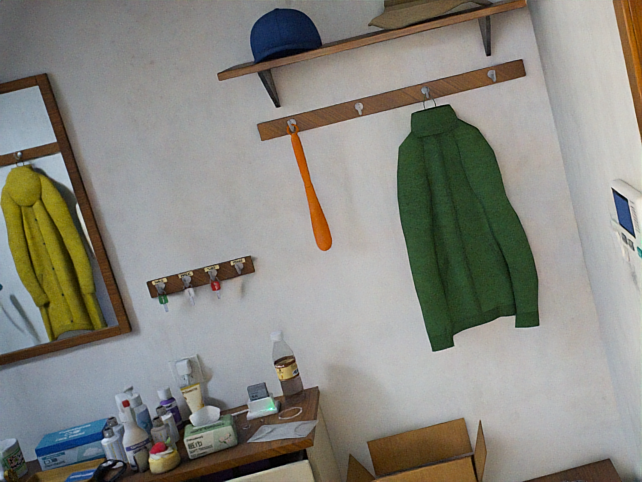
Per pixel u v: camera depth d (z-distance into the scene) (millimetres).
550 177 2851
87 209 2718
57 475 2677
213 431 2579
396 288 2870
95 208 2737
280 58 2416
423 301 2793
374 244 2837
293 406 2777
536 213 2868
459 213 2754
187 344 2839
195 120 2718
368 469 2971
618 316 2588
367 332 2887
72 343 2787
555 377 2974
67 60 2653
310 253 2824
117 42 2657
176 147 2727
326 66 2725
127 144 2712
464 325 2842
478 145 2724
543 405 2988
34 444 2851
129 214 2750
